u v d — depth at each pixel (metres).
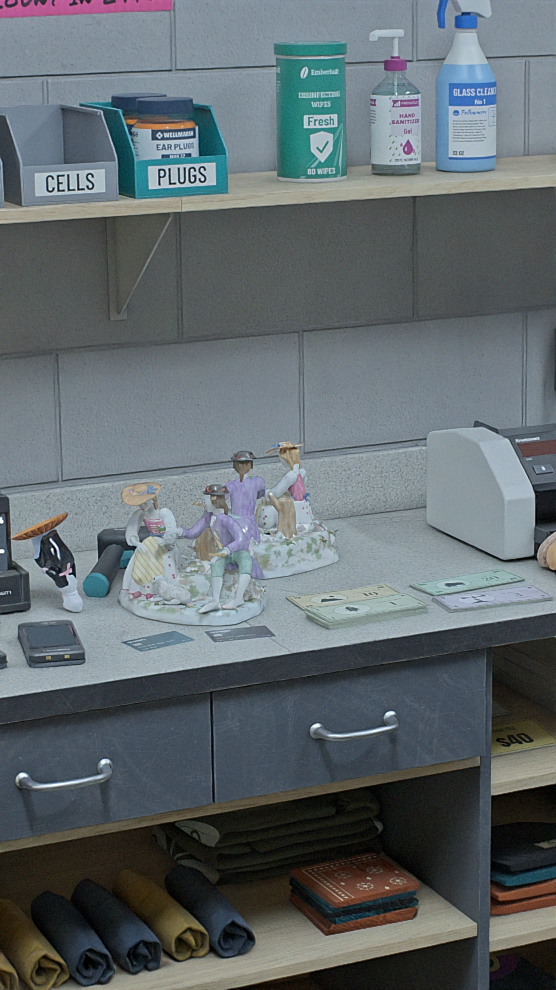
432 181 3.346
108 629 3.114
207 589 3.188
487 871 3.250
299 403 3.631
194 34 3.426
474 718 3.162
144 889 3.267
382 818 3.521
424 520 3.662
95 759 2.934
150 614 3.153
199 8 3.421
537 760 3.313
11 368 3.418
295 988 3.812
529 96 3.686
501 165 3.559
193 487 3.562
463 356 3.737
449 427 3.754
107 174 3.150
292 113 3.333
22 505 3.450
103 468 3.514
